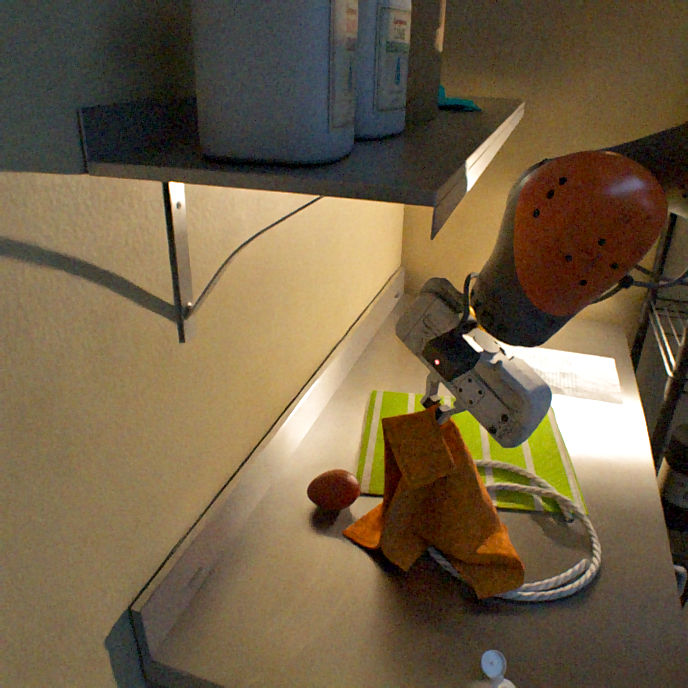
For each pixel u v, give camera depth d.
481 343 0.647
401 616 0.706
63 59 0.420
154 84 0.523
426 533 0.777
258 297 0.808
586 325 1.497
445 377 0.592
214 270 0.683
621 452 1.013
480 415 0.648
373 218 1.303
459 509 0.742
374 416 1.095
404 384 1.210
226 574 0.758
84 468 0.519
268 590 0.737
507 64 1.355
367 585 0.748
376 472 0.948
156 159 0.466
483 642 0.675
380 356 1.319
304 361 1.026
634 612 0.713
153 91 0.524
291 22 0.398
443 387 1.202
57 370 0.469
